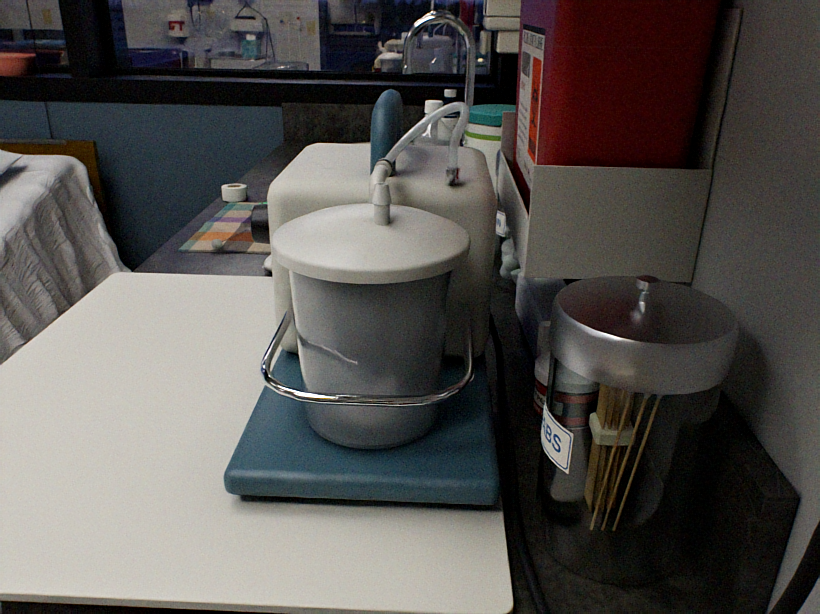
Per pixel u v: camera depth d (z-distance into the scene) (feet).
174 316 2.627
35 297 4.974
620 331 1.274
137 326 2.541
